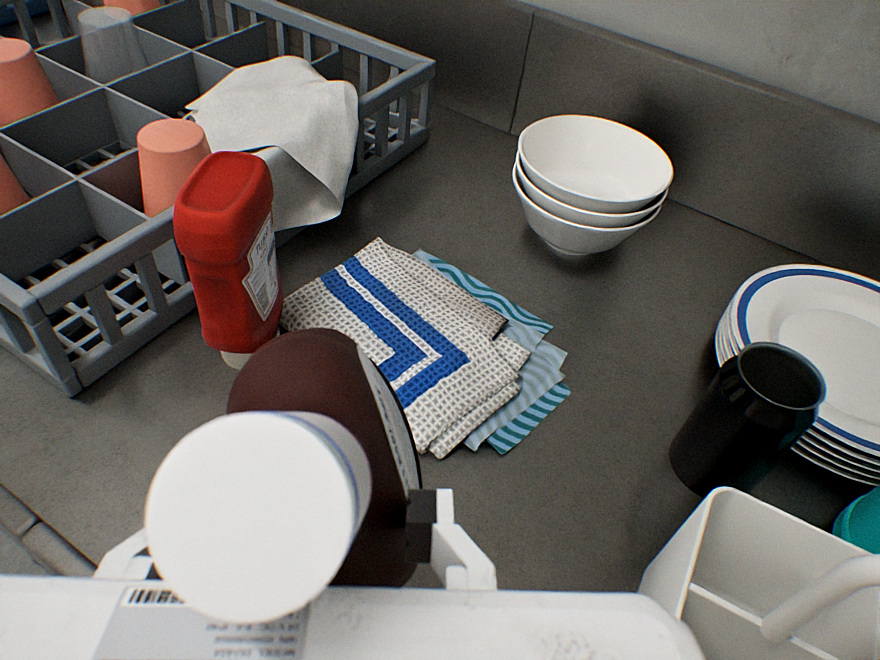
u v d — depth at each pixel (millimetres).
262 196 417
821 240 675
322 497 123
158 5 823
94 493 431
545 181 568
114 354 496
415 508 196
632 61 673
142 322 509
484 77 780
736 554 385
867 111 603
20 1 761
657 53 656
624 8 668
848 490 492
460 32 762
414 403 482
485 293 595
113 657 139
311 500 123
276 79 686
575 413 518
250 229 407
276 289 493
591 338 577
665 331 593
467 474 470
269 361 220
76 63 733
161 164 521
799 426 397
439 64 804
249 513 122
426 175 728
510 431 496
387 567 212
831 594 259
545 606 156
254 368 221
